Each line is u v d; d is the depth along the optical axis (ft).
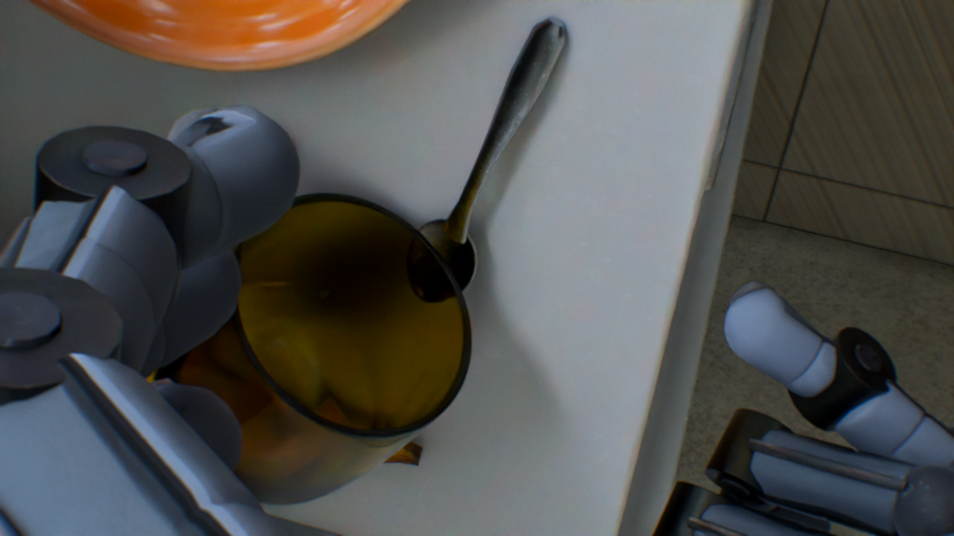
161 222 0.318
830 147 4.772
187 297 0.388
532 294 1.362
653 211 1.236
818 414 0.771
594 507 1.598
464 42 1.158
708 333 4.700
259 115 0.369
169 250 0.317
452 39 1.160
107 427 0.243
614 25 1.102
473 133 1.230
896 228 4.948
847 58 4.488
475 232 1.321
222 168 0.346
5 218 1.521
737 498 0.837
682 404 2.078
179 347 0.391
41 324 0.260
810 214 5.021
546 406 1.485
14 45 1.315
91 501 0.232
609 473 1.541
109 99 1.332
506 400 1.498
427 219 1.327
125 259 0.299
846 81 4.554
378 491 1.706
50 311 0.264
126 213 0.308
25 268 0.278
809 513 0.758
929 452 0.754
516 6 1.116
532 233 1.300
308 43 1.091
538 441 1.535
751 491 0.786
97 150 0.327
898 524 0.706
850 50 4.462
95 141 0.334
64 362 0.253
